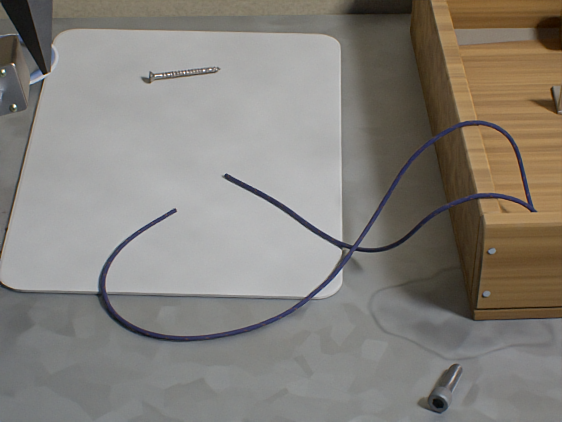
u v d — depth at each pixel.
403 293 0.933
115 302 0.925
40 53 0.955
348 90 1.092
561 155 1.024
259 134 1.048
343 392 0.871
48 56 0.957
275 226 0.975
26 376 0.878
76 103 1.073
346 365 0.887
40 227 0.973
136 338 0.902
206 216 0.982
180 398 0.866
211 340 0.901
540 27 1.136
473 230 0.904
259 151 1.034
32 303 0.924
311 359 0.890
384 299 0.929
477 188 0.898
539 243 0.881
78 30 1.142
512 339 0.904
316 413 0.859
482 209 0.884
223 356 0.892
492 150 1.027
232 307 0.923
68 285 0.932
